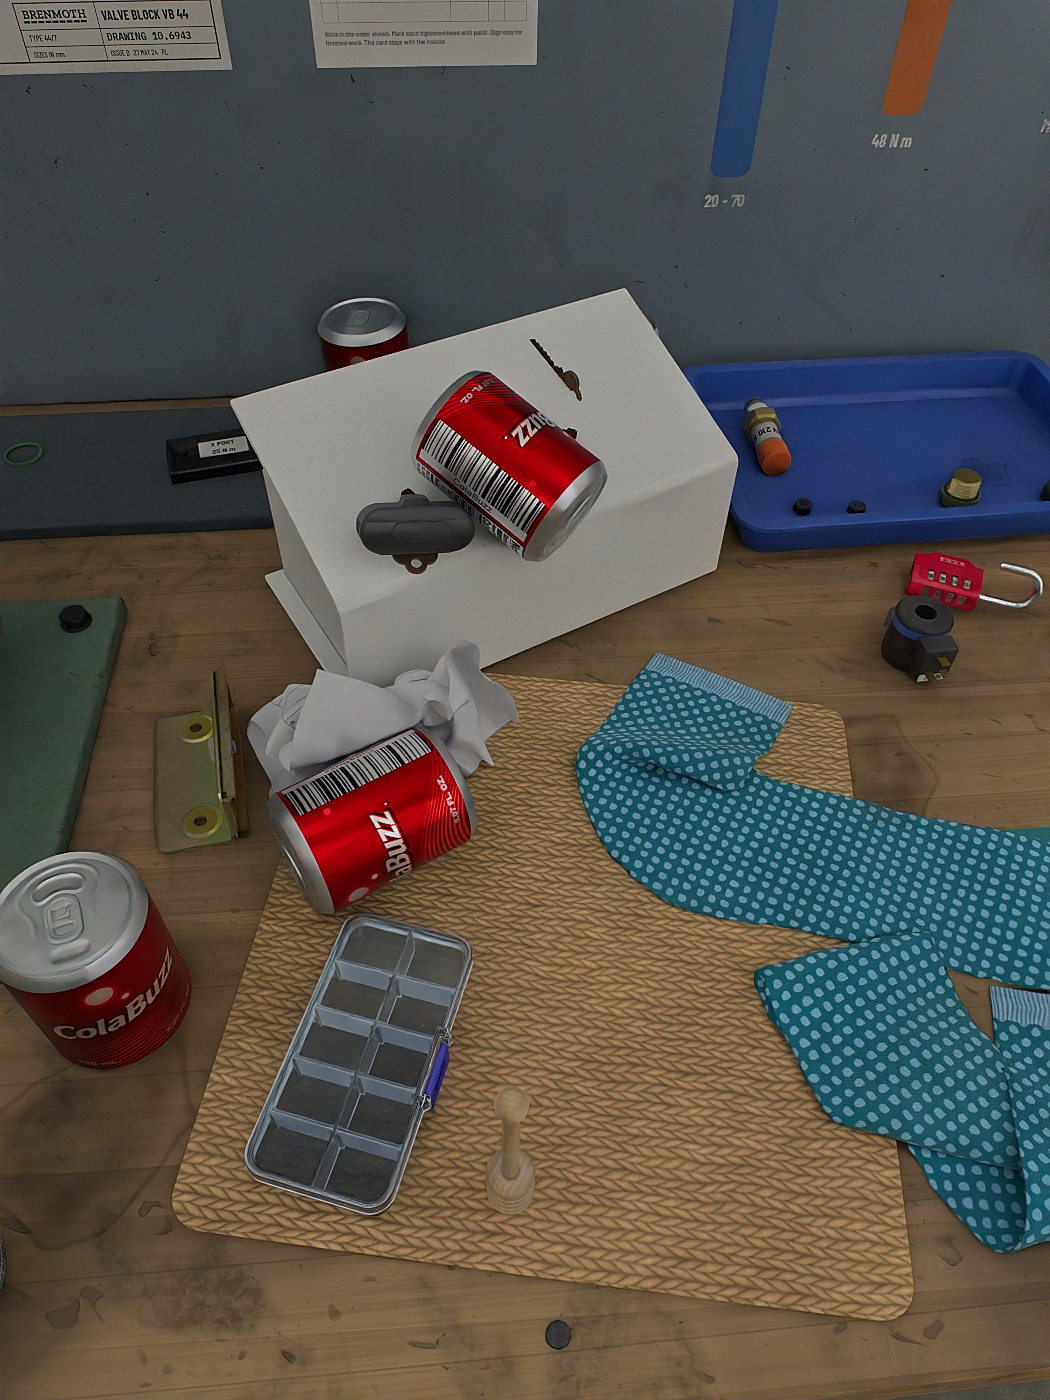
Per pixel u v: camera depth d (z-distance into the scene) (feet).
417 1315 1.305
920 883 1.745
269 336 2.631
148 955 1.396
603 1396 1.248
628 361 2.091
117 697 2.018
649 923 1.684
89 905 1.367
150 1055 1.530
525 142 2.330
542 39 2.175
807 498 2.469
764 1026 1.565
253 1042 1.537
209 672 1.894
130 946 1.346
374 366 1.950
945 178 2.476
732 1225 1.373
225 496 2.399
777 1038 1.553
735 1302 1.316
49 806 1.777
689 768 1.830
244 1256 1.348
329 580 1.759
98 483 2.427
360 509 1.825
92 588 2.234
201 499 2.390
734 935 1.671
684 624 2.183
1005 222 2.573
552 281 2.588
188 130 2.246
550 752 1.926
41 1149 1.435
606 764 1.859
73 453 2.509
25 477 2.440
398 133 2.291
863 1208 1.390
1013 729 1.995
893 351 2.828
